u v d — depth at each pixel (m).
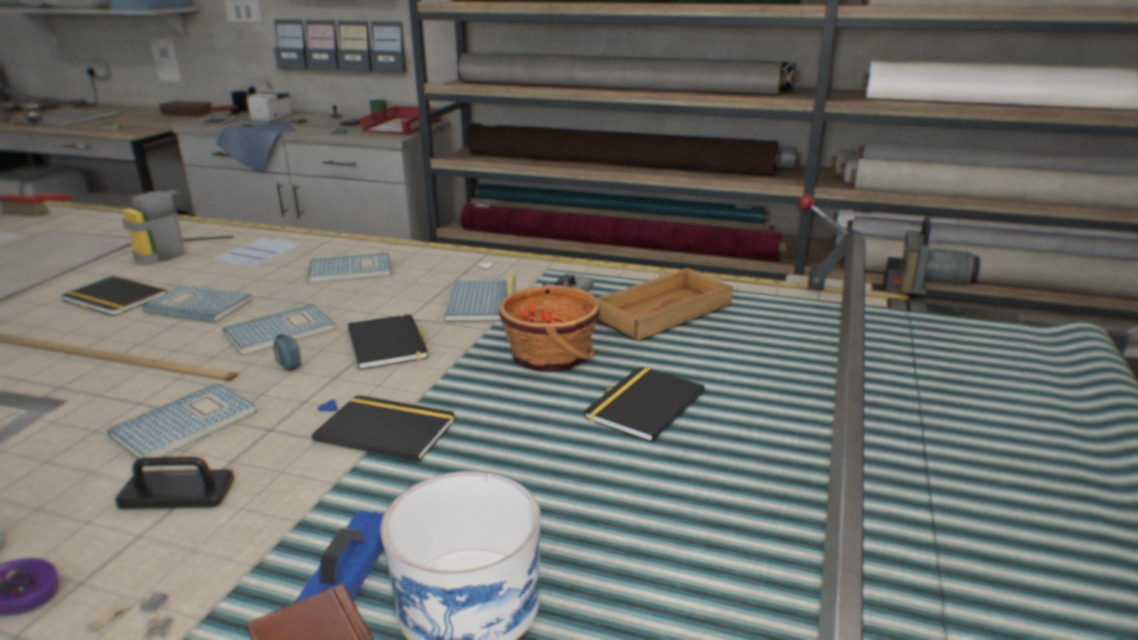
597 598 1.041
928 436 1.378
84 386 1.569
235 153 3.850
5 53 4.744
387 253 2.198
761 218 3.469
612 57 3.367
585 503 1.220
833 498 0.985
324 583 1.026
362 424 1.402
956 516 1.184
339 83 4.100
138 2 3.944
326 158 3.749
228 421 1.434
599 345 1.706
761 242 3.285
